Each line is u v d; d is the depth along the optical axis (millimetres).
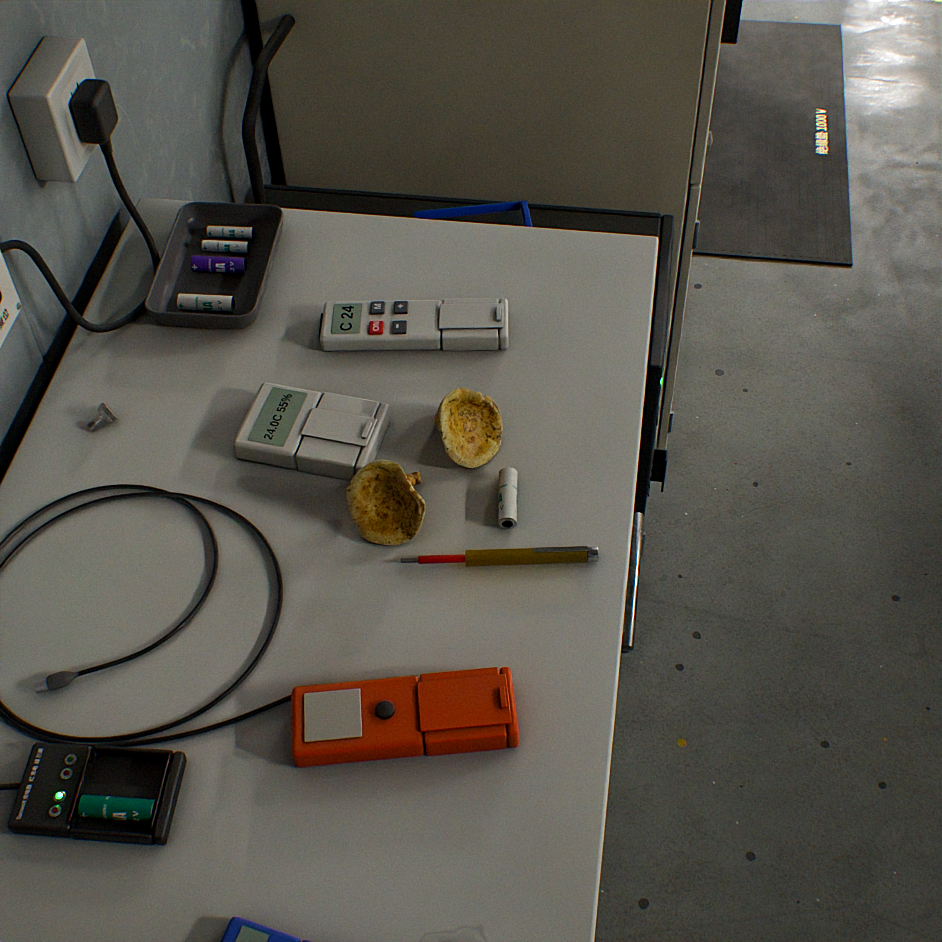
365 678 904
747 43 2878
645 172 1636
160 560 976
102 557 980
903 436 2146
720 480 2103
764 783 1765
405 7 1515
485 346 1098
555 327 1117
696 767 1784
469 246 1189
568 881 806
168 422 1065
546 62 1540
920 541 2010
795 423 2173
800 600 1950
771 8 2973
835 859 1694
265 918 799
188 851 829
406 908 800
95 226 1210
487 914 795
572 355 1095
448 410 1002
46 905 810
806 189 2551
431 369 1092
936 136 2649
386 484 969
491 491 1006
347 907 801
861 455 2124
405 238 1200
